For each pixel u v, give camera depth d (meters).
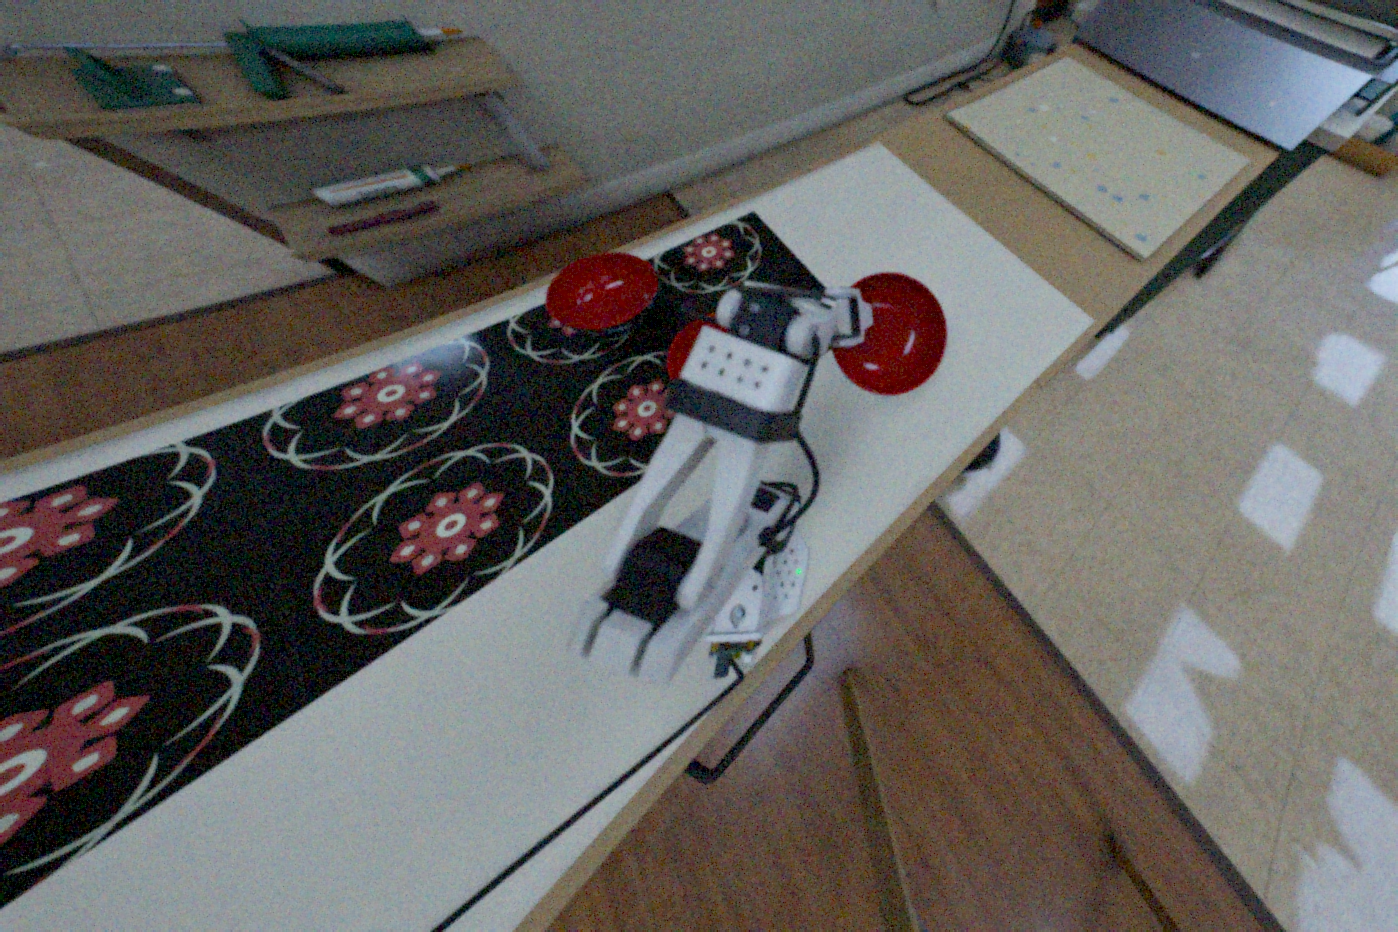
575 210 1.611
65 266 1.361
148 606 0.364
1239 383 1.640
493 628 0.366
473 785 0.326
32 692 0.344
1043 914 0.909
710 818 0.911
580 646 0.188
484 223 1.466
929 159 0.768
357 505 0.401
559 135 1.435
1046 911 0.912
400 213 1.209
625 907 0.856
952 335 0.572
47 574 0.372
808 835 0.914
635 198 1.731
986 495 1.301
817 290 0.583
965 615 1.133
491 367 0.475
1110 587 1.214
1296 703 1.142
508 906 0.305
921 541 1.211
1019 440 1.409
